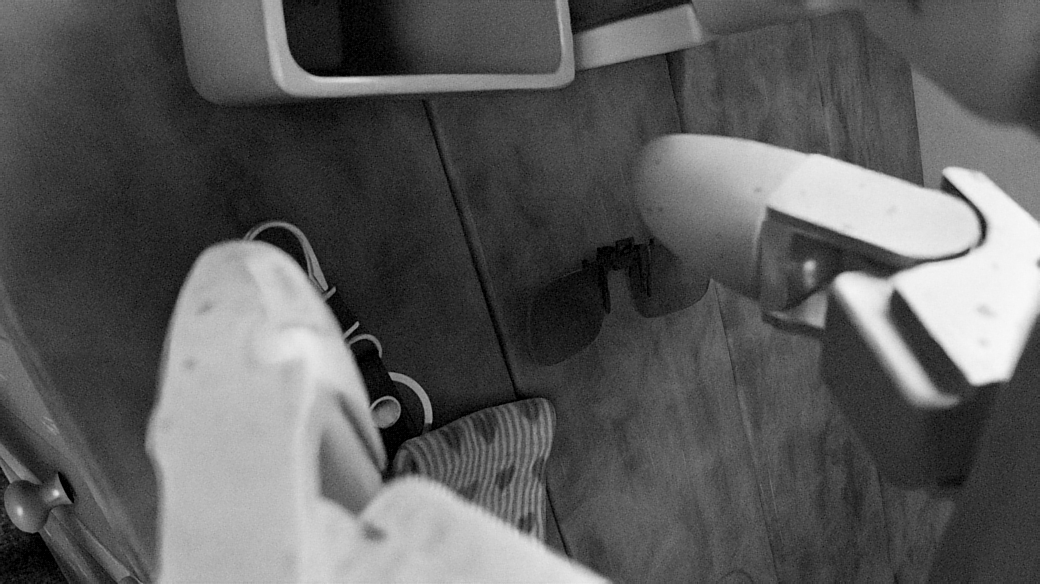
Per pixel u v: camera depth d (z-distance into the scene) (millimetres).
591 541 361
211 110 233
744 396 447
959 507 68
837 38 501
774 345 467
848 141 519
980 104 65
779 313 130
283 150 249
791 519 493
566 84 208
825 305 129
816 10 228
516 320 322
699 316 411
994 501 53
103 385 216
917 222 107
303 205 254
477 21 226
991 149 576
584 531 358
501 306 316
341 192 264
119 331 219
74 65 208
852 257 110
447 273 296
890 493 599
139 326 222
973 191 109
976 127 576
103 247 215
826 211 112
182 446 64
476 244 306
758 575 468
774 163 123
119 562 465
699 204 126
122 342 219
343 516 61
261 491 59
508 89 194
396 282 281
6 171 198
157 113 222
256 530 57
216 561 56
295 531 56
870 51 534
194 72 193
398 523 58
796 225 114
